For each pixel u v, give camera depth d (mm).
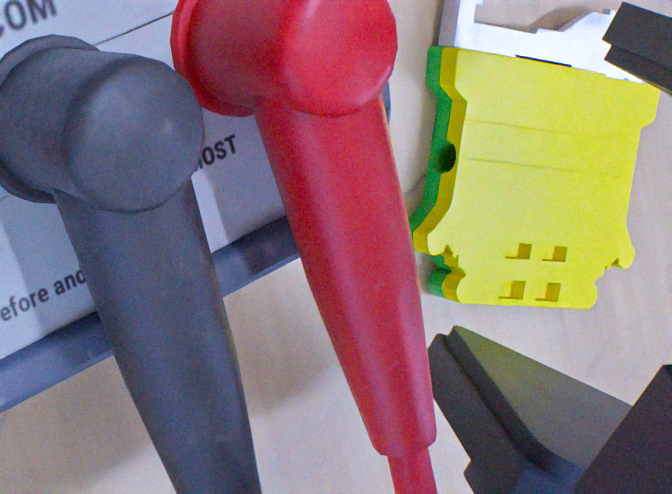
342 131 113
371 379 123
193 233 109
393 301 120
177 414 113
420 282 197
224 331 113
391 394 124
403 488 130
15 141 110
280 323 187
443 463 205
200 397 113
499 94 189
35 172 109
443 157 193
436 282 195
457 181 188
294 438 192
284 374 189
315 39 109
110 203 104
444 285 194
